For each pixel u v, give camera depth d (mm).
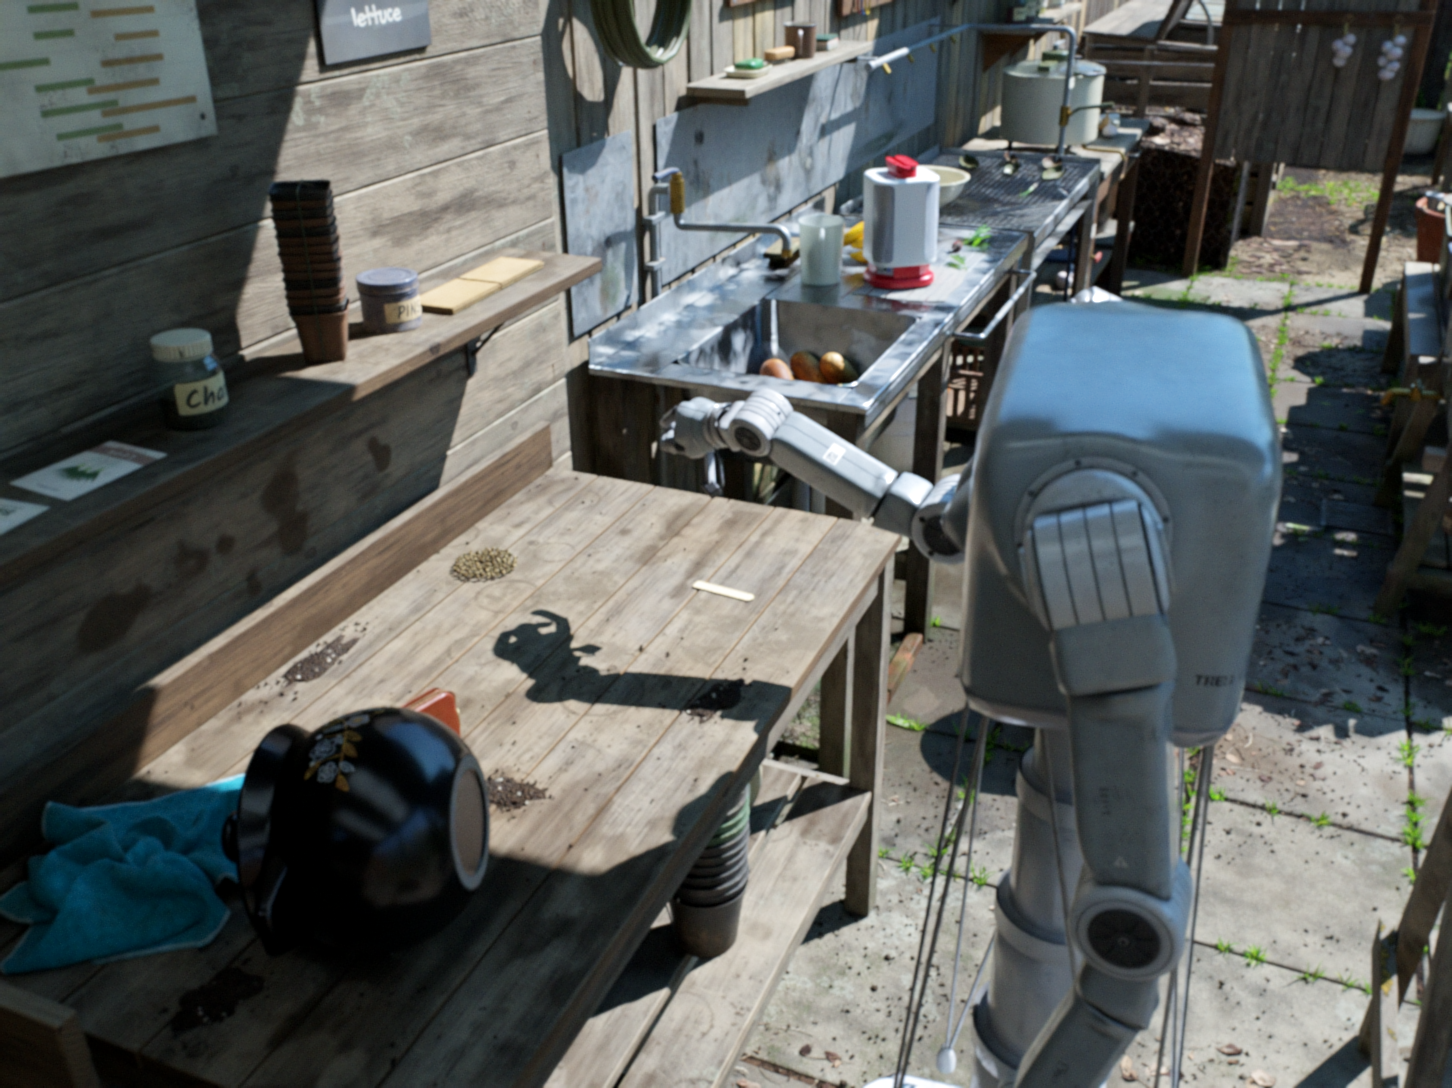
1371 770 2902
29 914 1386
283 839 1231
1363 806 2793
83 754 1533
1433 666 3271
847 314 3025
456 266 2093
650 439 3083
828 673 2755
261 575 1803
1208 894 2557
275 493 1800
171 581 1655
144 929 1350
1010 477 1086
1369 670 3258
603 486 2351
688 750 1644
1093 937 1100
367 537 1979
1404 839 2680
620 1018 1909
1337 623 3457
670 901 1974
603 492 2329
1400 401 4136
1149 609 974
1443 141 7885
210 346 1473
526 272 2031
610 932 1365
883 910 2523
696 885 1928
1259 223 6955
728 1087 2165
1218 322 1305
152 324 1558
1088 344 1249
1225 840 2697
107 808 1533
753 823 2292
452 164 2040
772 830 2735
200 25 1548
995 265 3307
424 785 1249
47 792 1496
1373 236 5936
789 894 2133
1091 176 4400
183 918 1361
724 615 1940
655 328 2896
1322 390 4963
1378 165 5823
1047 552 986
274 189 1630
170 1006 1287
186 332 1481
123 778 1596
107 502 1320
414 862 1228
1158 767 1027
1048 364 1202
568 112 2499
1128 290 6156
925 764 2932
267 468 1777
